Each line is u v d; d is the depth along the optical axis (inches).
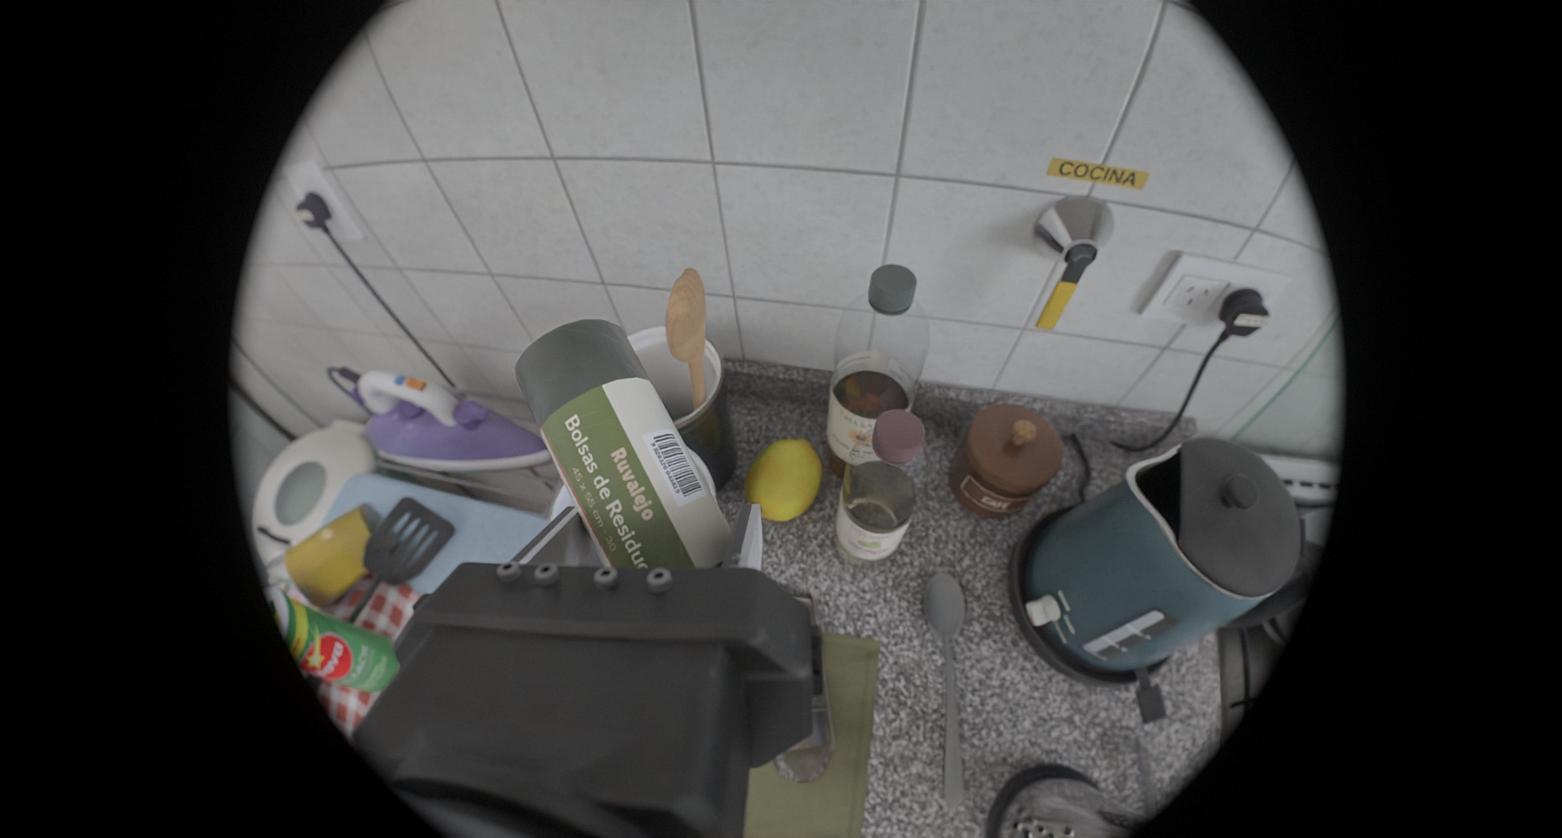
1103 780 14.50
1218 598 10.74
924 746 15.68
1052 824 11.75
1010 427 18.89
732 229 17.46
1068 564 15.42
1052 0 10.09
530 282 21.69
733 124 14.27
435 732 3.33
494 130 15.51
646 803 2.98
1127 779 14.39
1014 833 12.94
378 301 23.37
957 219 15.53
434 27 12.62
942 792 14.81
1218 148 11.71
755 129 14.29
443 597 4.78
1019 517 20.41
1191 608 11.44
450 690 3.78
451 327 25.85
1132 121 11.88
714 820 3.12
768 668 4.50
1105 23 10.16
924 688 16.79
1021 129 12.81
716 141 14.81
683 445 8.26
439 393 22.02
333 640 15.17
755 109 13.78
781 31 11.92
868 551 17.14
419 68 13.79
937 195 14.98
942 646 17.60
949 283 17.69
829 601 18.71
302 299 26.33
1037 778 14.51
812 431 23.19
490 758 3.08
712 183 16.06
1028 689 16.54
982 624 17.98
